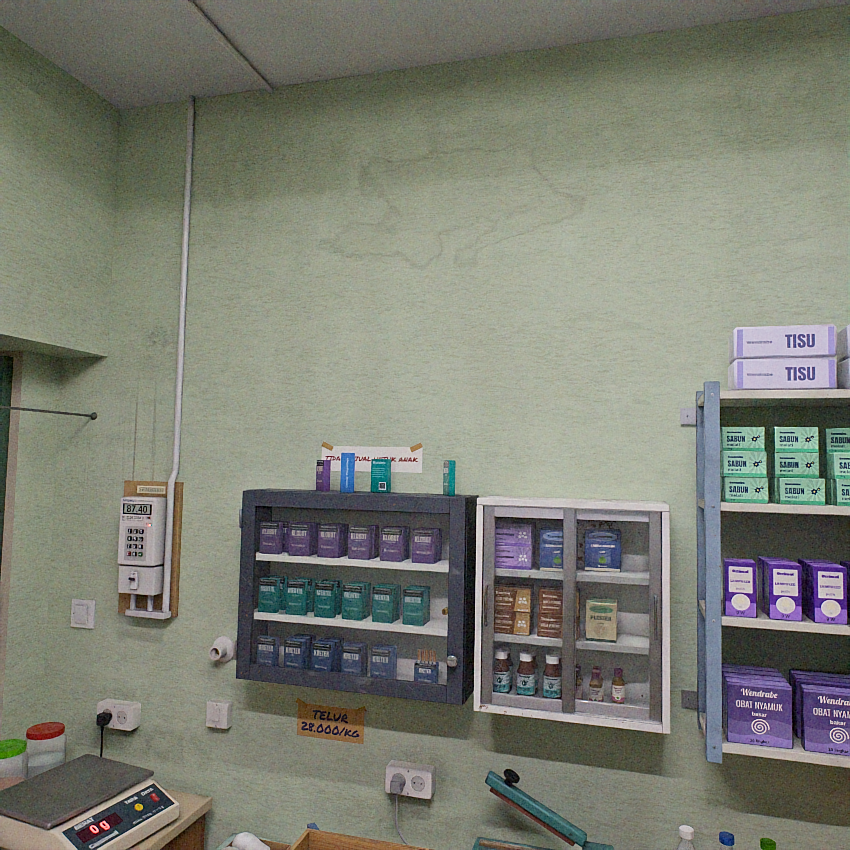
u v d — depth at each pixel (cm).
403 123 200.8
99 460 221.9
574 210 185.4
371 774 190.3
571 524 163.4
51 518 224.8
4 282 186.8
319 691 196.1
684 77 179.9
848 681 150.0
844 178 167.9
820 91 170.7
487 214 192.0
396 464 194.2
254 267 211.1
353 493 182.6
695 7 172.6
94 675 216.9
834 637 161.9
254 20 181.2
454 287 193.2
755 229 172.7
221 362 212.0
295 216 208.4
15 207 190.1
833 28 170.9
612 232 182.3
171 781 207.0
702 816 167.0
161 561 208.3
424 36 186.5
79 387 226.0
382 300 198.8
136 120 226.9
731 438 155.0
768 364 150.4
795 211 170.4
